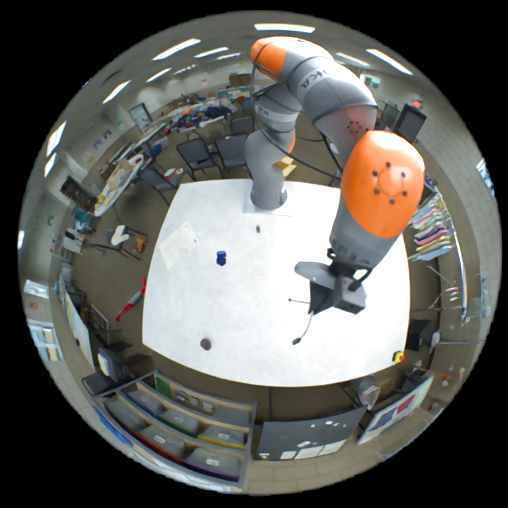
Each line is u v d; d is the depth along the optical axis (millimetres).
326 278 207
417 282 1248
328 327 590
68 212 1611
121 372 649
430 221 582
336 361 520
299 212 798
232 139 1075
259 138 418
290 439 335
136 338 1284
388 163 83
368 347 515
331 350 546
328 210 794
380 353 483
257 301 660
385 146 78
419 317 1056
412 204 85
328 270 214
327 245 724
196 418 578
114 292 1525
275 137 419
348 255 160
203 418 587
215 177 2038
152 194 2110
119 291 1528
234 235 777
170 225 839
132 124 2108
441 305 884
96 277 1650
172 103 3310
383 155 84
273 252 732
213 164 1551
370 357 489
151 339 601
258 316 637
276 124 313
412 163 63
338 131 146
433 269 1139
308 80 84
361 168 112
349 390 925
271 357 565
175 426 357
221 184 914
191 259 750
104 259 1765
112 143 2077
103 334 1207
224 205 849
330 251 205
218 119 1687
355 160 118
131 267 1646
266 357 566
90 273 1702
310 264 227
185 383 1094
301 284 671
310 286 231
